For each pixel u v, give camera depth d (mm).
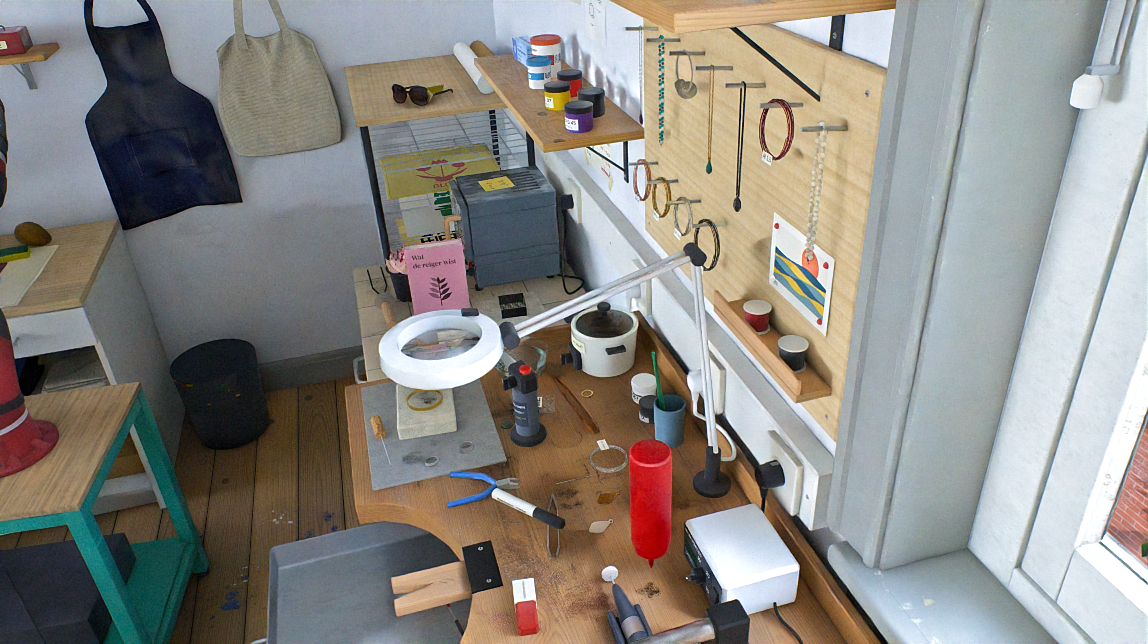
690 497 1305
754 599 1084
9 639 1998
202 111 2694
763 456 1223
